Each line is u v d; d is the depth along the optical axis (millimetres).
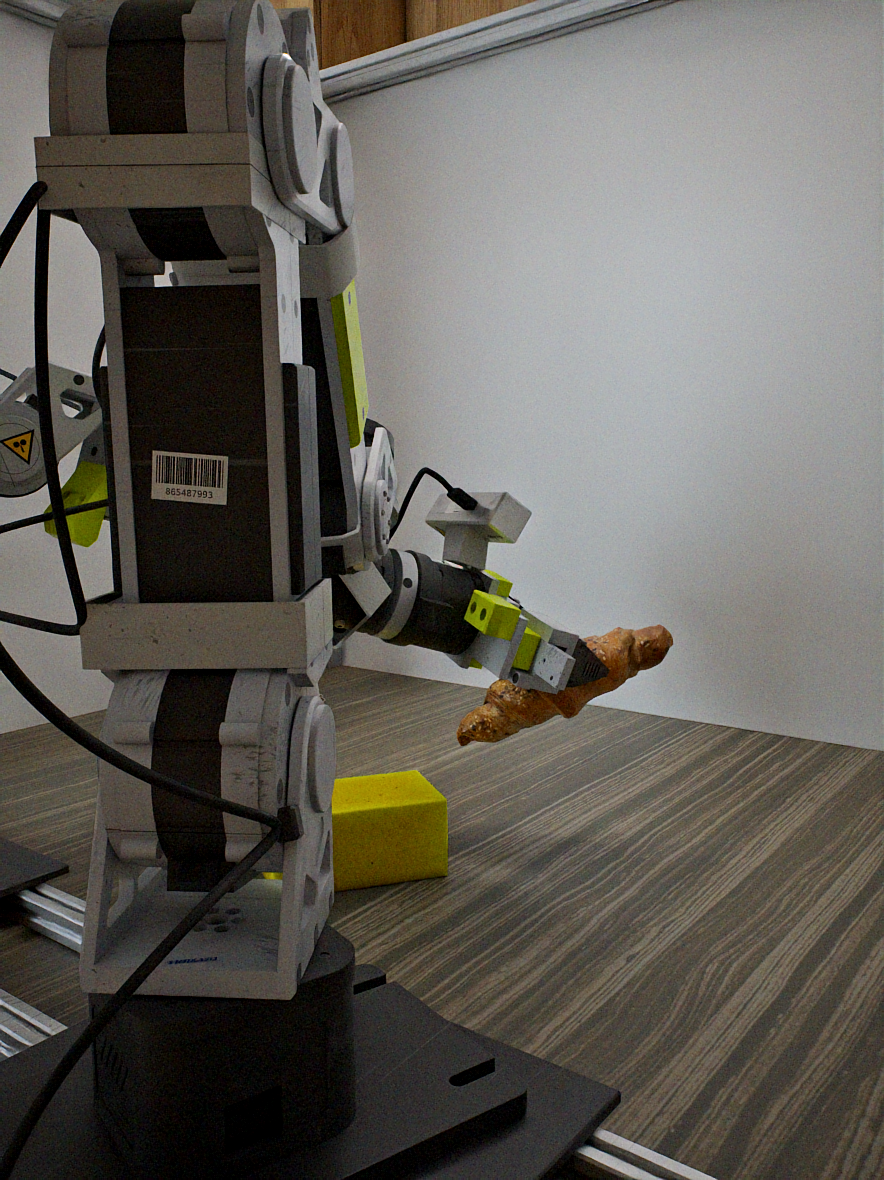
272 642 371
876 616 970
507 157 1159
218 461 371
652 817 812
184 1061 345
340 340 470
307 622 372
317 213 393
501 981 564
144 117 320
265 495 372
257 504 373
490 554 1234
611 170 1084
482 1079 416
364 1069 424
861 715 989
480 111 1174
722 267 1023
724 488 1047
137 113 320
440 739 1039
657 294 1068
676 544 1086
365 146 1281
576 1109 412
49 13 1033
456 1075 420
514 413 1191
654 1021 523
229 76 317
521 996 548
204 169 321
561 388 1150
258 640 371
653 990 553
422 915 645
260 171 334
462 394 1233
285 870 362
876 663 975
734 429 1034
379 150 1269
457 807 840
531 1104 416
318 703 394
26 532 1084
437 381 1254
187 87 318
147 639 372
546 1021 524
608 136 1082
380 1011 468
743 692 1059
